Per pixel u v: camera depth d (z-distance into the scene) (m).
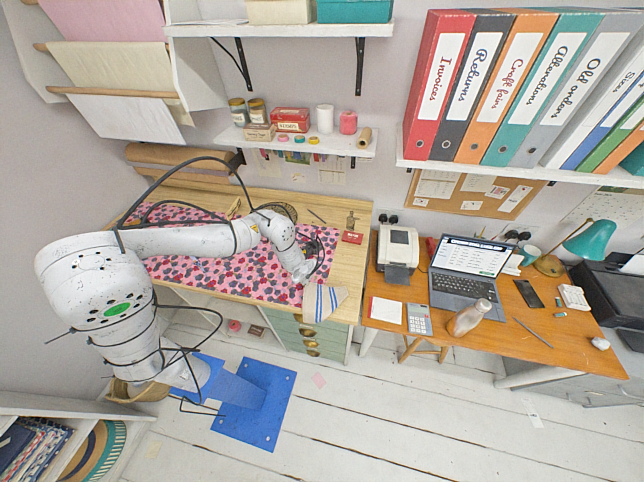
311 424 1.300
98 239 0.279
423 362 1.507
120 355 0.384
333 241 1.070
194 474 1.173
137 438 1.238
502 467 1.168
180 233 0.362
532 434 1.252
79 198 1.088
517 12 0.456
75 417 0.912
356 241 1.048
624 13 0.402
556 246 1.085
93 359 1.253
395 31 0.697
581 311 0.977
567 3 0.587
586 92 0.491
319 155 0.985
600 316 0.965
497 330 0.929
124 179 1.273
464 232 1.236
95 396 1.292
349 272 0.950
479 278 1.082
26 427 0.851
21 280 0.940
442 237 1.019
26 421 0.891
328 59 0.786
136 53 0.760
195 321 1.641
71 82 0.938
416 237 1.078
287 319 1.042
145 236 0.329
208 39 0.815
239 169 1.245
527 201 1.005
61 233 1.042
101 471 1.082
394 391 1.400
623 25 0.412
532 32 0.441
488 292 1.031
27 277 0.956
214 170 1.086
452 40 0.469
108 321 0.283
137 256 0.316
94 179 1.136
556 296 1.027
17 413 0.744
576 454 1.195
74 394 1.188
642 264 1.003
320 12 0.557
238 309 1.298
